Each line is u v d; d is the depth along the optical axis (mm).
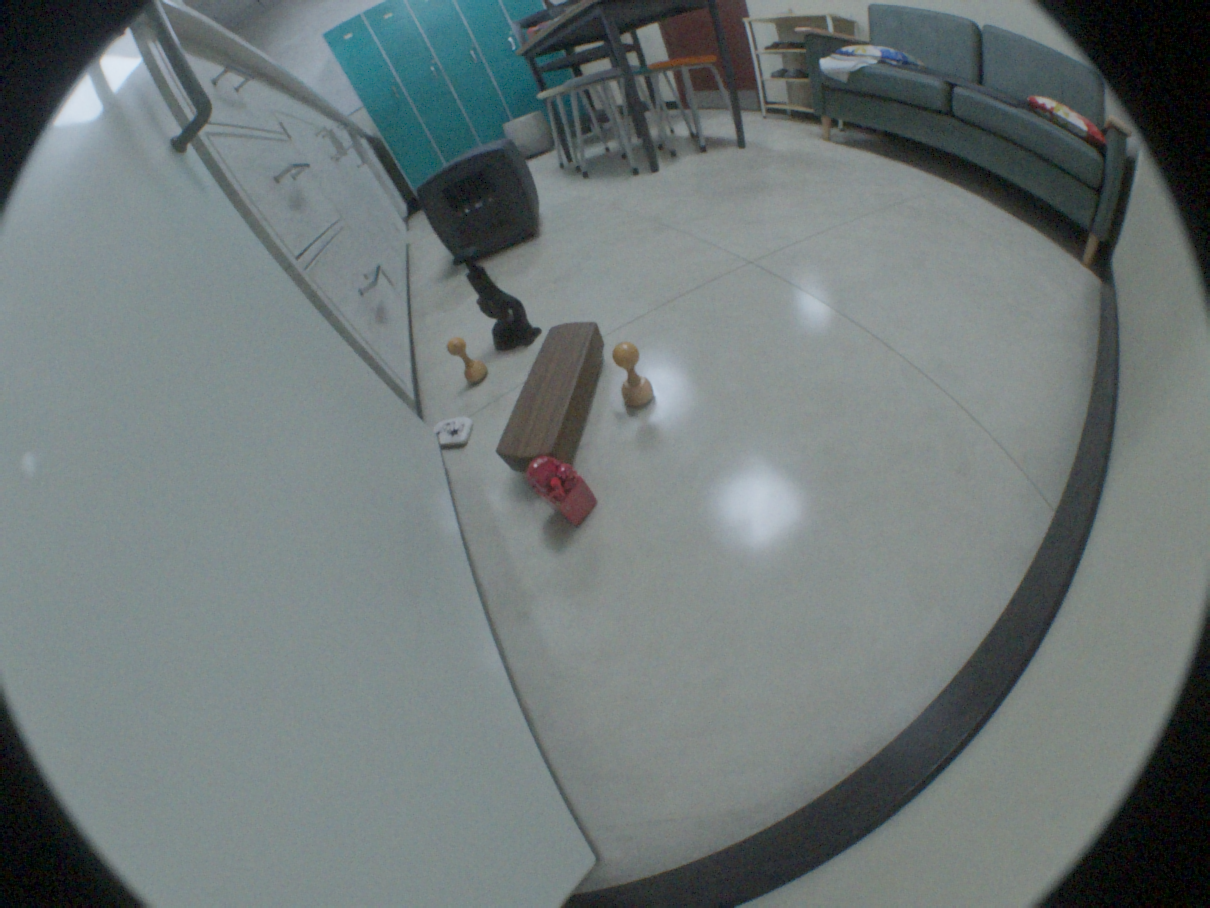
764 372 459
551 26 722
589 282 719
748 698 268
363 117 1752
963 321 383
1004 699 105
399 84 1436
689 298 593
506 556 430
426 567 281
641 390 471
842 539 316
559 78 1847
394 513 281
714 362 496
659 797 236
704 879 145
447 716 184
